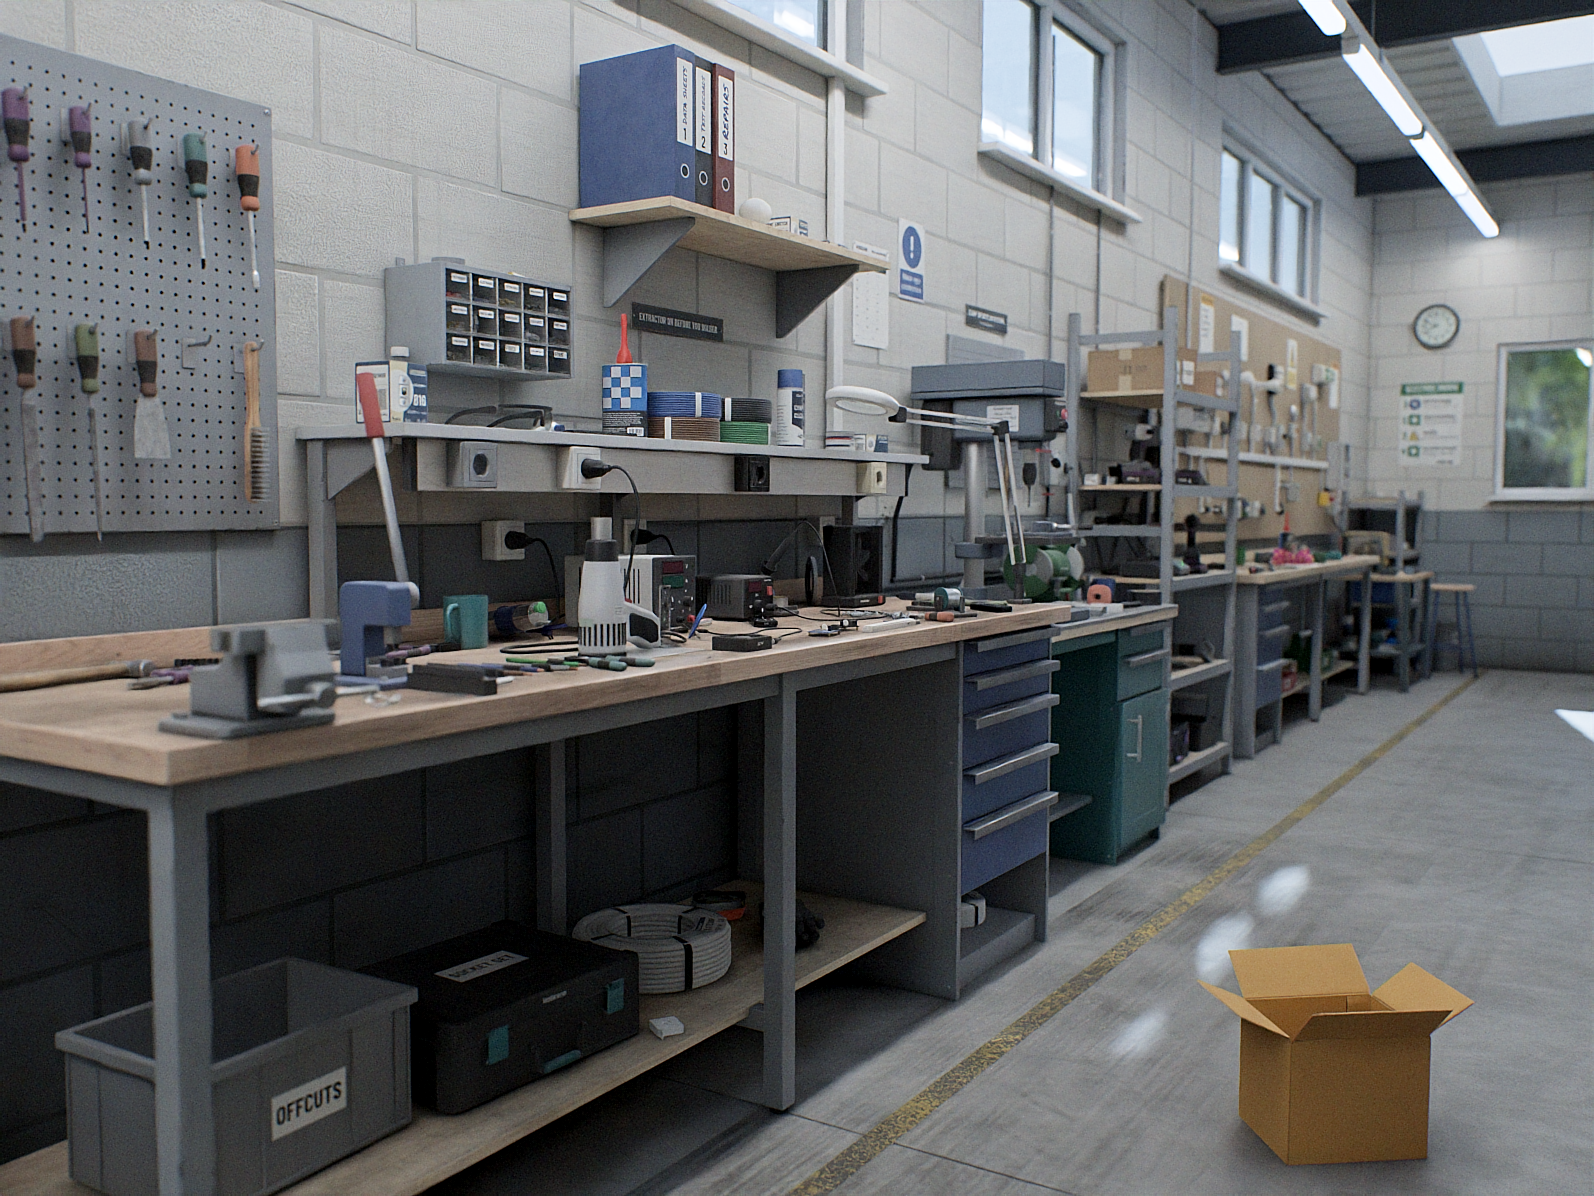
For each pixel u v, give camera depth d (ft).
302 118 8.062
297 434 8.061
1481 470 32.639
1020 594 12.250
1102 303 18.809
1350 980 8.873
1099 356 17.722
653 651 8.210
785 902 8.670
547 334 9.134
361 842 8.613
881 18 13.580
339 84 8.269
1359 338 32.812
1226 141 23.904
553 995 7.759
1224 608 19.730
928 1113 8.791
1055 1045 9.903
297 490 8.122
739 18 11.226
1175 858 15.133
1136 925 12.726
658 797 11.089
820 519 12.686
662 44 10.786
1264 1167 8.091
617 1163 8.118
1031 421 13.466
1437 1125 8.644
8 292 6.653
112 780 5.351
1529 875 14.479
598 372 10.292
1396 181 31.335
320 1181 6.542
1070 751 15.020
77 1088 6.456
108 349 7.079
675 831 11.284
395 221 8.658
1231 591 19.663
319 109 8.160
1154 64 20.189
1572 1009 10.637
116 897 7.278
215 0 7.568
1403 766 20.482
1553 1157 8.224
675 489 9.824
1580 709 26.236
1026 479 13.687
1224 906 13.334
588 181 9.945
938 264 14.765
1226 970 11.505
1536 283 31.834
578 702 6.792
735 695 8.192
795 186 12.421
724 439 10.574
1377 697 27.791
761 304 12.034
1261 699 21.301
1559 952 11.991
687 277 11.152
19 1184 6.506
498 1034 7.366
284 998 7.509
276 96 7.911
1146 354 17.423
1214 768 20.287
